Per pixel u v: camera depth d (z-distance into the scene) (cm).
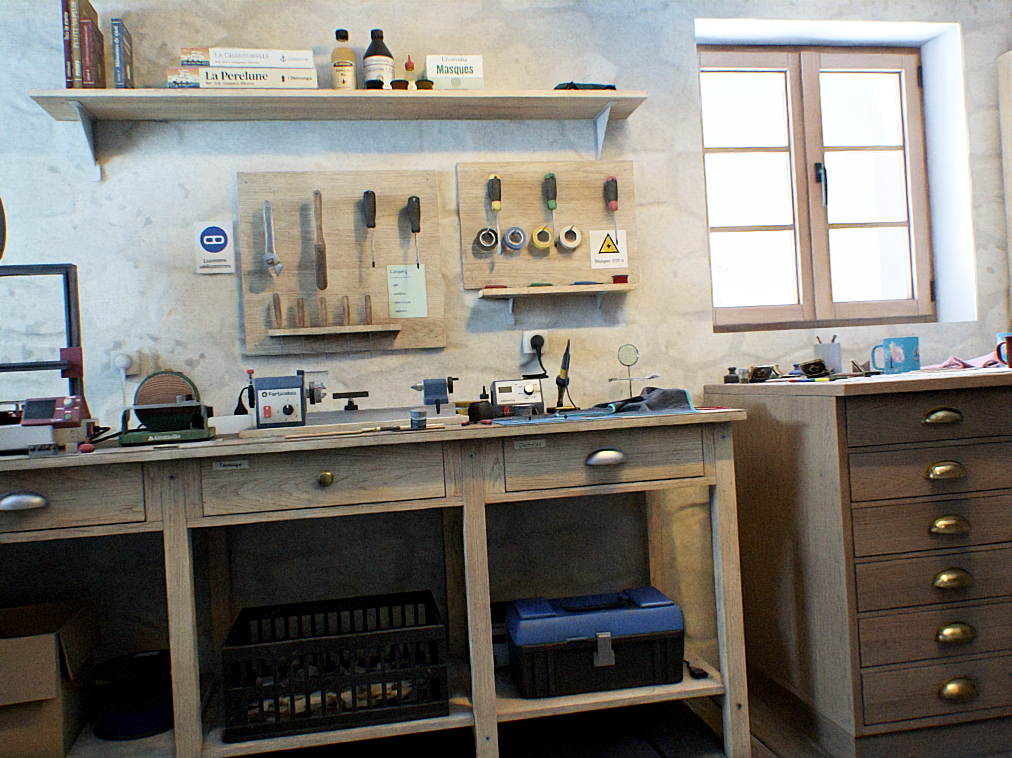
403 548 238.9
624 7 251.9
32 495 168.0
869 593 184.5
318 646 182.3
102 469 171.6
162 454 170.7
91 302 225.7
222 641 222.3
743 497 230.3
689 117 255.7
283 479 177.7
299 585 233.7
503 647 215.0
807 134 279.5
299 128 236.0
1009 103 267.3
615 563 248.8
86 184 225.7
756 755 197.0
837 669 188.9
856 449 184.6
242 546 231.3
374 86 219.9
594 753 202.8
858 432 184.6
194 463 174.8
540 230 241.9
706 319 255.5
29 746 174.4
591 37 250.5
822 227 279.9
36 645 174.5
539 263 244.9
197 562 229.1
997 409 190.6
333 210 235.0
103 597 224.9
